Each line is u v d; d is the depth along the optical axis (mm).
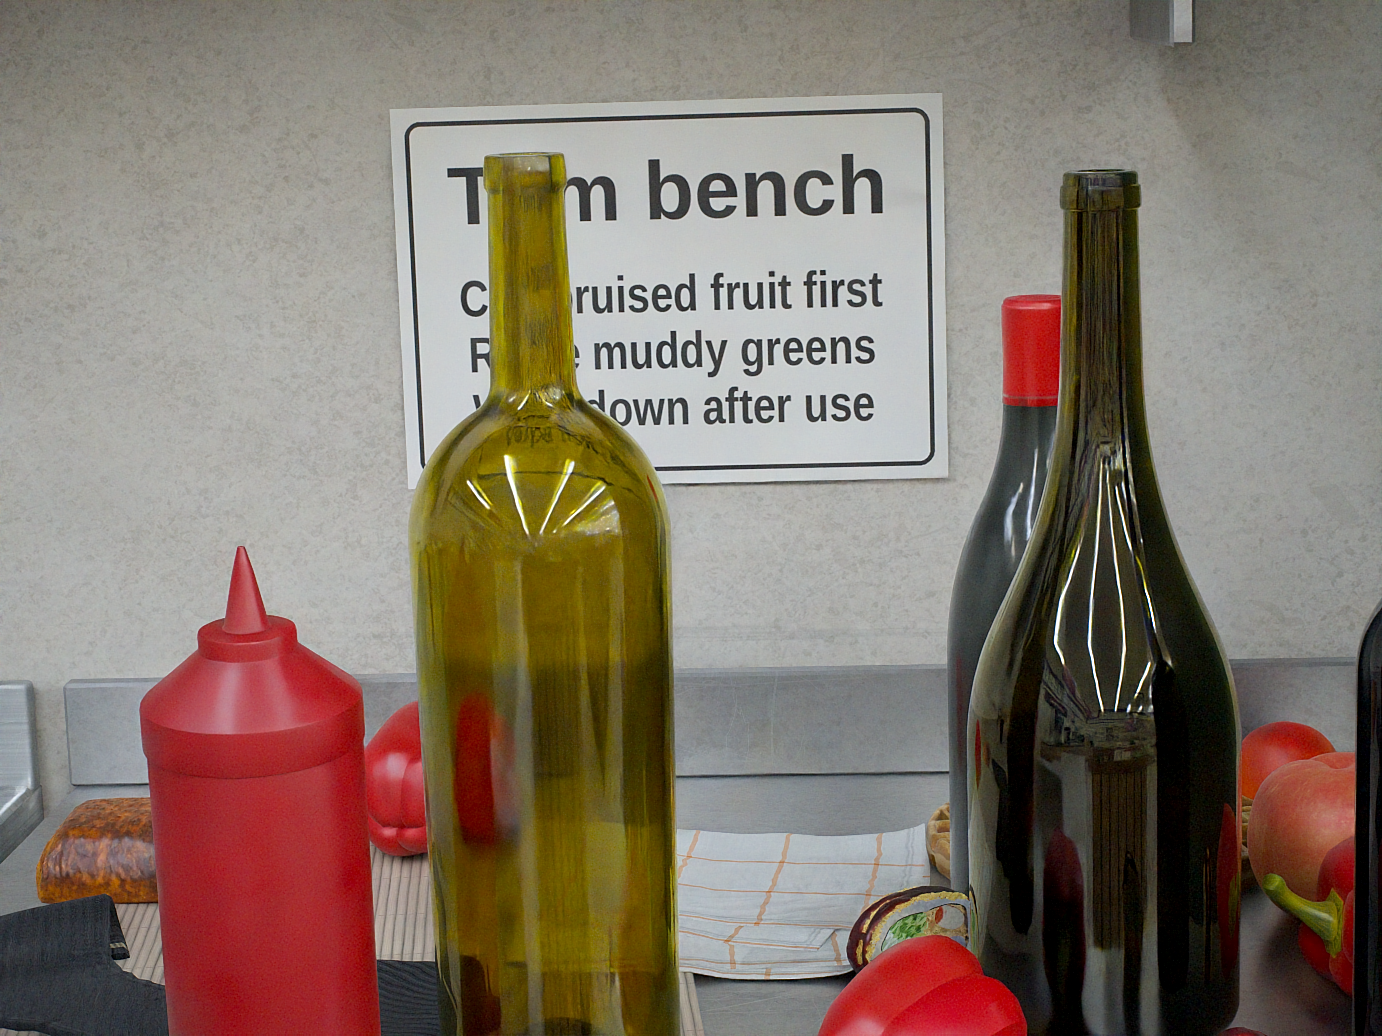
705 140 1542
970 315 1556
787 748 1586
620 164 1547
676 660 1600
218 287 1577
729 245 1552
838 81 1537
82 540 1607
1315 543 1567
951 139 1539
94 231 1575
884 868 1402
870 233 1546
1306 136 1528
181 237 1573
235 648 1003
